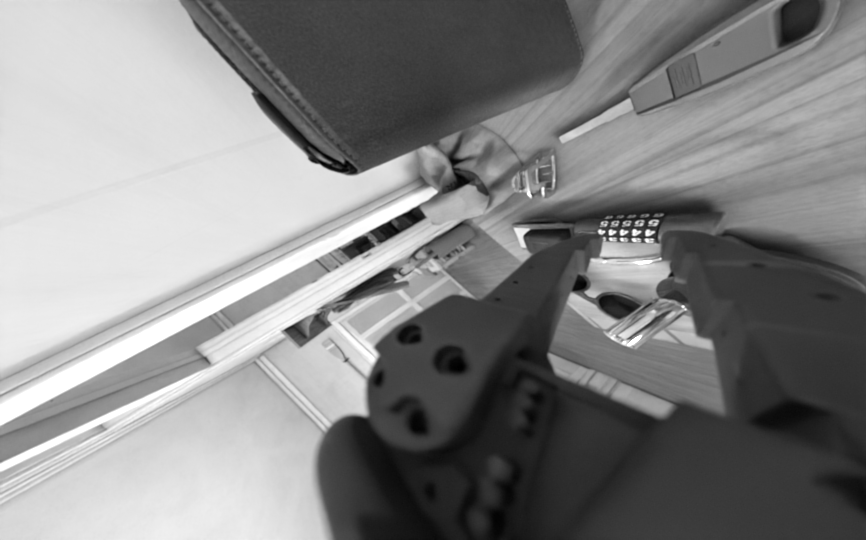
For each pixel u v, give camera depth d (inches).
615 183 6.25
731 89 3.80
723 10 3.34
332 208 11.68
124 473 44.70
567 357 96.20
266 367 97.77
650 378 60.66
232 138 5.32
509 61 3.77
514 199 9.57
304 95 2.59
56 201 4.43
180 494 48.07
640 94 4.34
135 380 28.81
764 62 3.22
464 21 3.36
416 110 3.16
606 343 62.77
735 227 5.17
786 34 3.16
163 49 3.45
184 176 5.48
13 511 33.71
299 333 60.58
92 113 3.63
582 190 7.09
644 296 8.67
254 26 2.35
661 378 56.80
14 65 2.86
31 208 4.30
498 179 9.12
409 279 124.59
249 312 104.54
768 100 3.64
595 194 6.90
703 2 3.39
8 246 4.66
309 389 99.11
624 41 4.21
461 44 3.37
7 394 8.50
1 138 3.32
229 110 4.74
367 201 13.53
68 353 9.18
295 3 2.47
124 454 46.79
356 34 2.76
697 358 42.54
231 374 82.95
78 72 3.19
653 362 53.81
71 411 22.83
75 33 2.90
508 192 8.83
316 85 2.63
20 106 3.16
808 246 4.59
